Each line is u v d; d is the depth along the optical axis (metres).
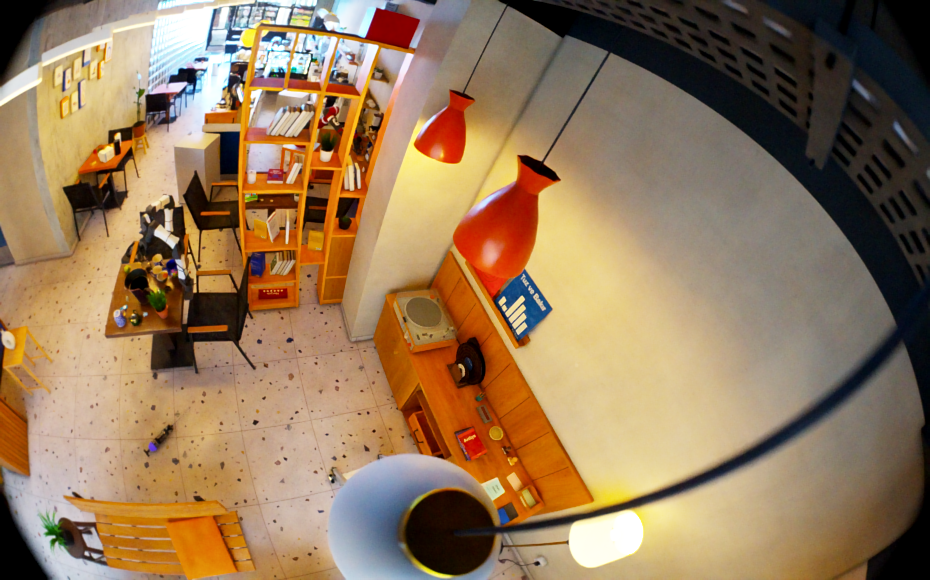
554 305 1.681
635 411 1.285
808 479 0.534
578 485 1.524
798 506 0.529
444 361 2.260
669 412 1.140
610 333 1.402
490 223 0.815
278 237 2.336
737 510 0.778
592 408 1.491
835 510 0.351
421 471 0.373
